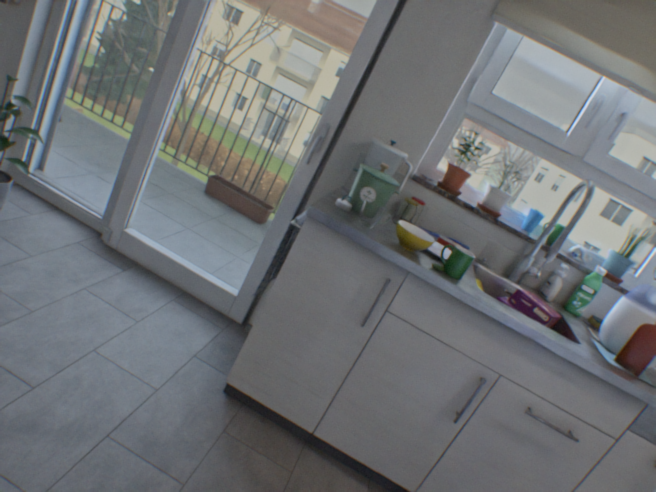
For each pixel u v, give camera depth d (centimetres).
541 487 171.1
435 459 178.0
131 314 217.9
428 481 180.8
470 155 209.6
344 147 217.7
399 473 182.8
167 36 235.2
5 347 167.8
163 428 169.5
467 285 165.6
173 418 175.7
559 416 163.8
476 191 225.9
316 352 179.0
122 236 254.9
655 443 158.5
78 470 140.7
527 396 164.8
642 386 155.3
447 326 165.6
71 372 172.2
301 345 179.8
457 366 168.0
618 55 183.9
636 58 182.8
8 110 223.1
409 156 212.2
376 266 166.5
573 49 187.0
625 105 201.9
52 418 152.0
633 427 158.9
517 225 224.2
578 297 201.8
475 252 214.3
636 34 181.1
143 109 246.2
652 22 179.1
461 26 195.9
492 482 175.0
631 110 201.8
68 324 193.1
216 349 224.4
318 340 177.7
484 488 176.2
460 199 209.4
